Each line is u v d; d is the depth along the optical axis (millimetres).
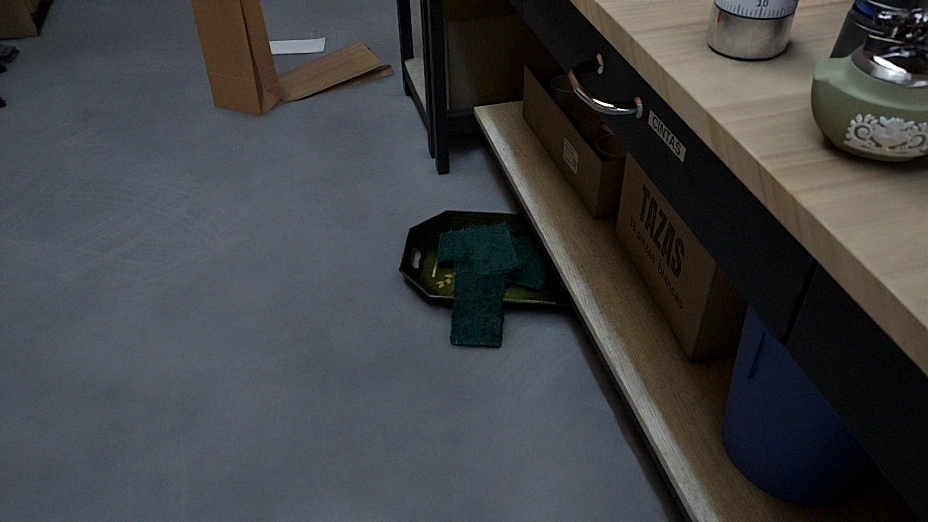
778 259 534
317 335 1482
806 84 561
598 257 1373
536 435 1294
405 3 2083
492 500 1200
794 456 924
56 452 1282
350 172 1919
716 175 595
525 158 1627
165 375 1409
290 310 1537
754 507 985
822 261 440
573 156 1498
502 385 1380
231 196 1845
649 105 687
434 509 1190
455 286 1499
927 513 436
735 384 983
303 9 2725
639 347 1203
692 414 1101
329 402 1355
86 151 2010
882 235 424
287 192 1855
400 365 1420
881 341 447
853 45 533
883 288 396
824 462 910
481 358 1431
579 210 1482
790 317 534
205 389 1382
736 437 1004
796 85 560
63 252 1689
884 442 460
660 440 1067
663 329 1232
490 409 1338
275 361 1432
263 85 2145
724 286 1075
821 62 481
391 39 2522
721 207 596
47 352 1458
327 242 1704
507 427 1308
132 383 1395
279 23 2633
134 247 1699
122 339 1481
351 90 2253
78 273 1634
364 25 2612
